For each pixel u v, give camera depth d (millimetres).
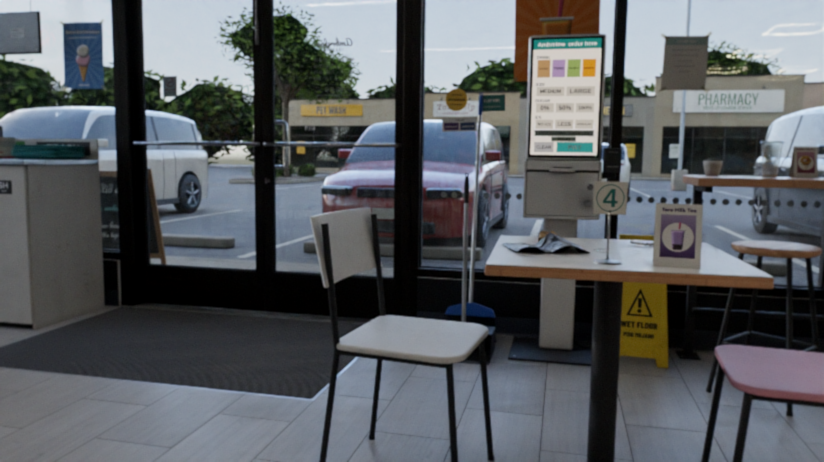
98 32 4128
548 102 3183
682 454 2191
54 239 3731
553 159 3214
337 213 2017
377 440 2268
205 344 3390
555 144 3196
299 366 3056
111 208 5009
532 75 3188
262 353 3249
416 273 3761
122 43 4050
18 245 3567
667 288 3450
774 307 3320
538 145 3213
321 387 2782
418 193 3711
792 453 2210
